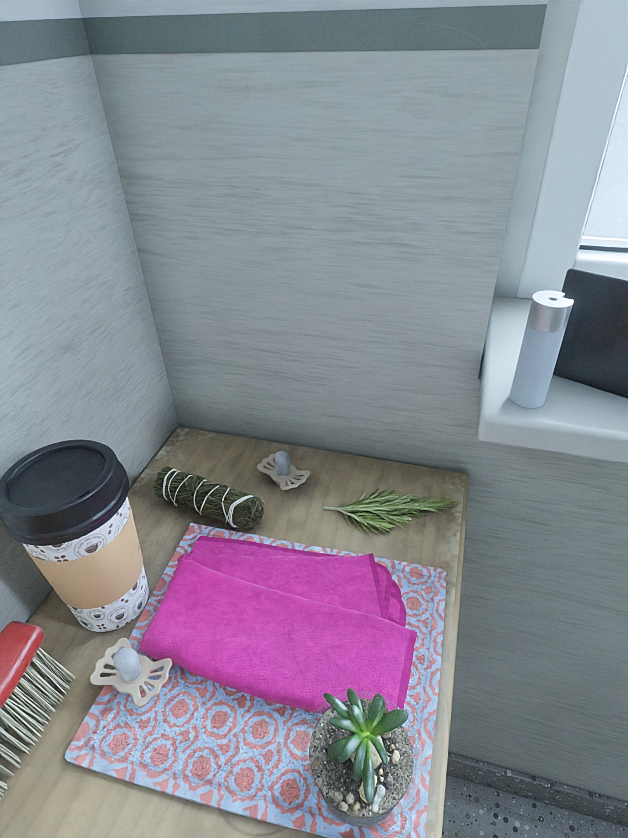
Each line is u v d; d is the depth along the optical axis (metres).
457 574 0.487
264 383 0.600
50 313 0.439
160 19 0.411
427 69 0.385
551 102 0.482
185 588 0.451
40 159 0.406
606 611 0.671
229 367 0.600
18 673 0.369
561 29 0.450
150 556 0.512
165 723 0.387
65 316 0.456
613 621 0.679
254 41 0.403
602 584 0.645
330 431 0.616
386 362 0.541
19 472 0.390
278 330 0.553
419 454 0.601
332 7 0.378
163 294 0.565
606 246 0.564
